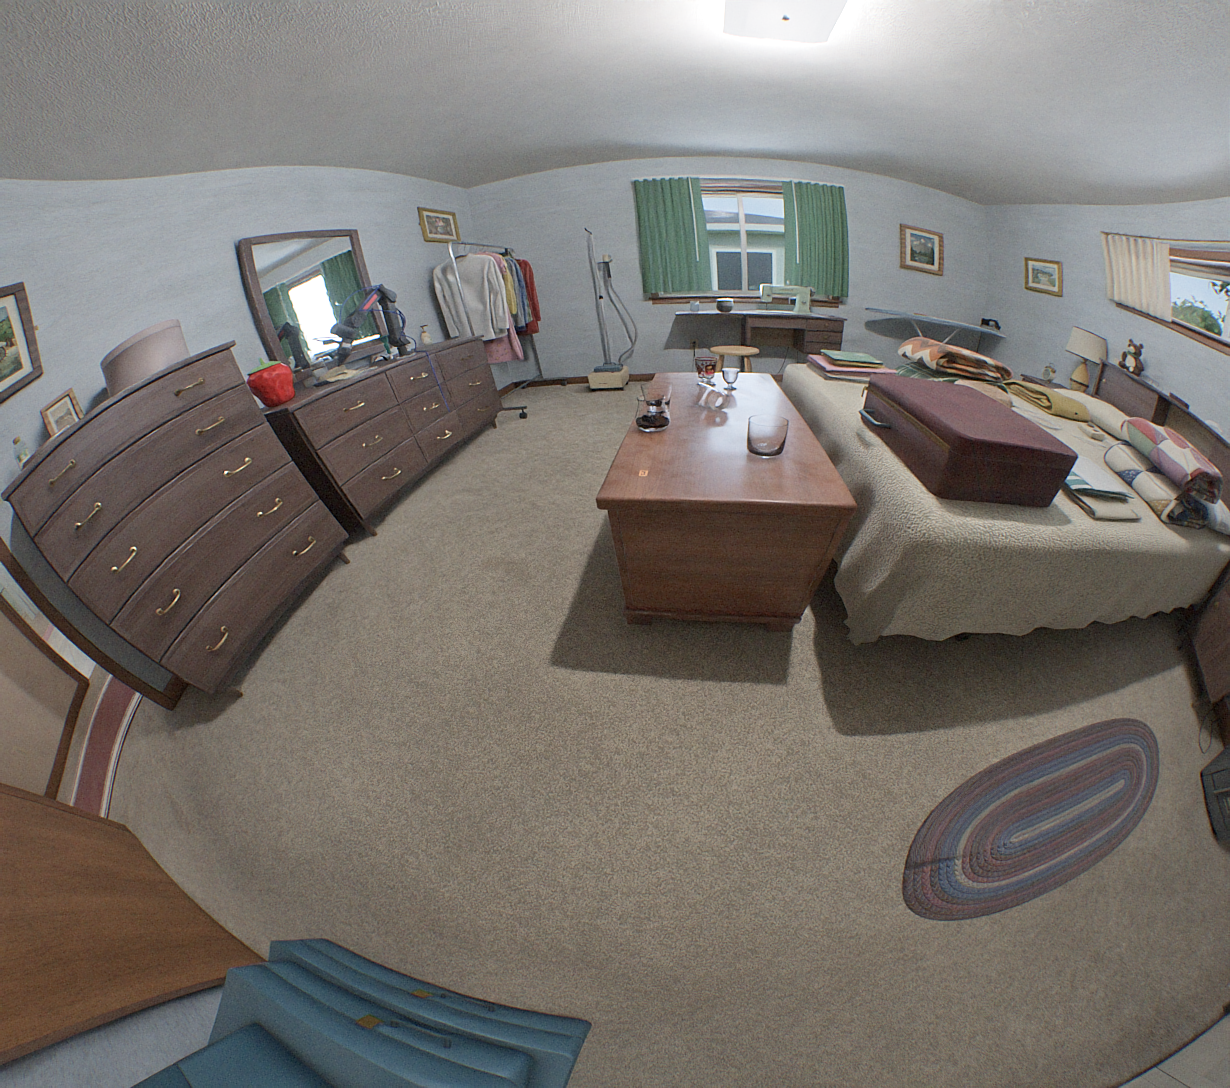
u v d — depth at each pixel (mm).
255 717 805
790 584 846
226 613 824
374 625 1133
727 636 1009
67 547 308
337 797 630
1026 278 1289
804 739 732
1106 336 849
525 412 2643
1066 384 1431
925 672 815
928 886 310
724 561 817
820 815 569
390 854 514
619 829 602
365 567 1395
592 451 2066
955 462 501
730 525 732
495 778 712
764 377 1387
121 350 364
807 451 813
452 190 1783
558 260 2489
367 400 1344
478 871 505
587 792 681
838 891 388
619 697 887
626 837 585
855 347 2681
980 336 2154
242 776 613
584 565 1308
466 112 578
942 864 355
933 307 2186
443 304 2090
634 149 1438
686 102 646
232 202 436
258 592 948
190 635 688
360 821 580
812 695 826
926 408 565
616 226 2201
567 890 474
